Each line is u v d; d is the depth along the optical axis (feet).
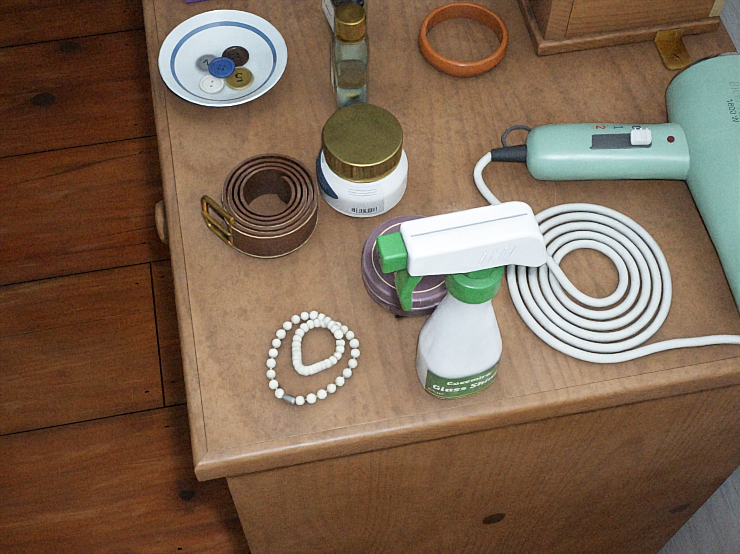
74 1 6.939
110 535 5.068
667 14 2.756
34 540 5.051
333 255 2.449
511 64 2.768
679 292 2.408
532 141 2.503
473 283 1.876
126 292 5.778
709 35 2.831
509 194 2.547
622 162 2.452
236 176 2.432
